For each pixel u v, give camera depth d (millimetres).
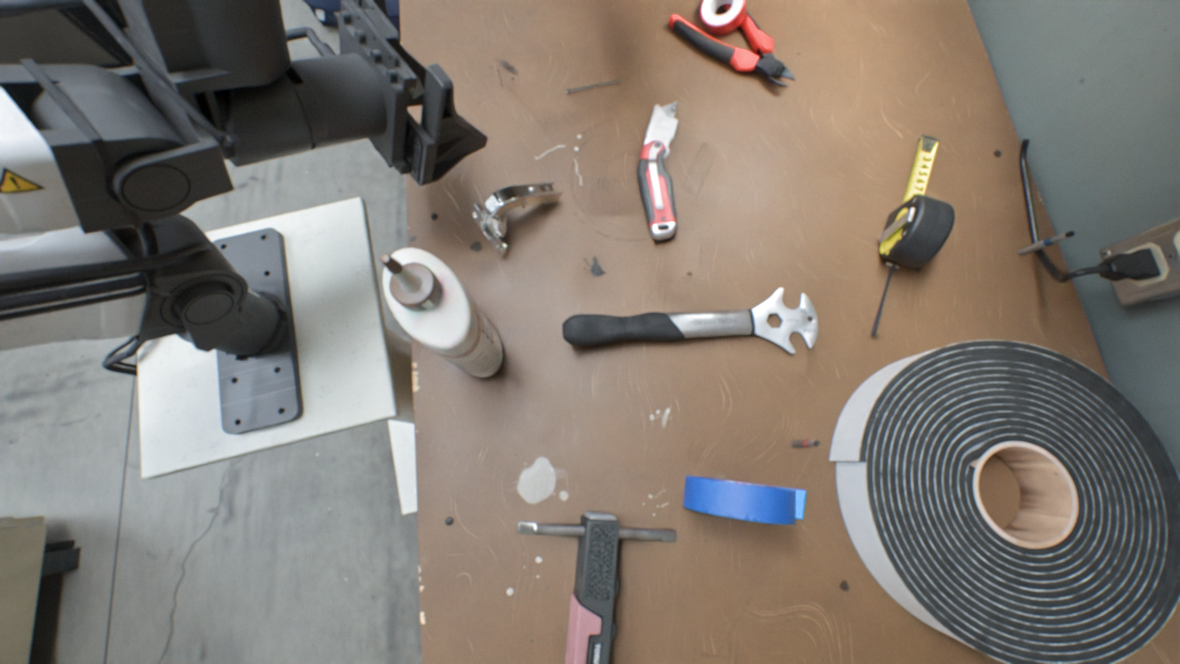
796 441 448
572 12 580
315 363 467
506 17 579
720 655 417
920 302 491
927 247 450
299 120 320
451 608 428
